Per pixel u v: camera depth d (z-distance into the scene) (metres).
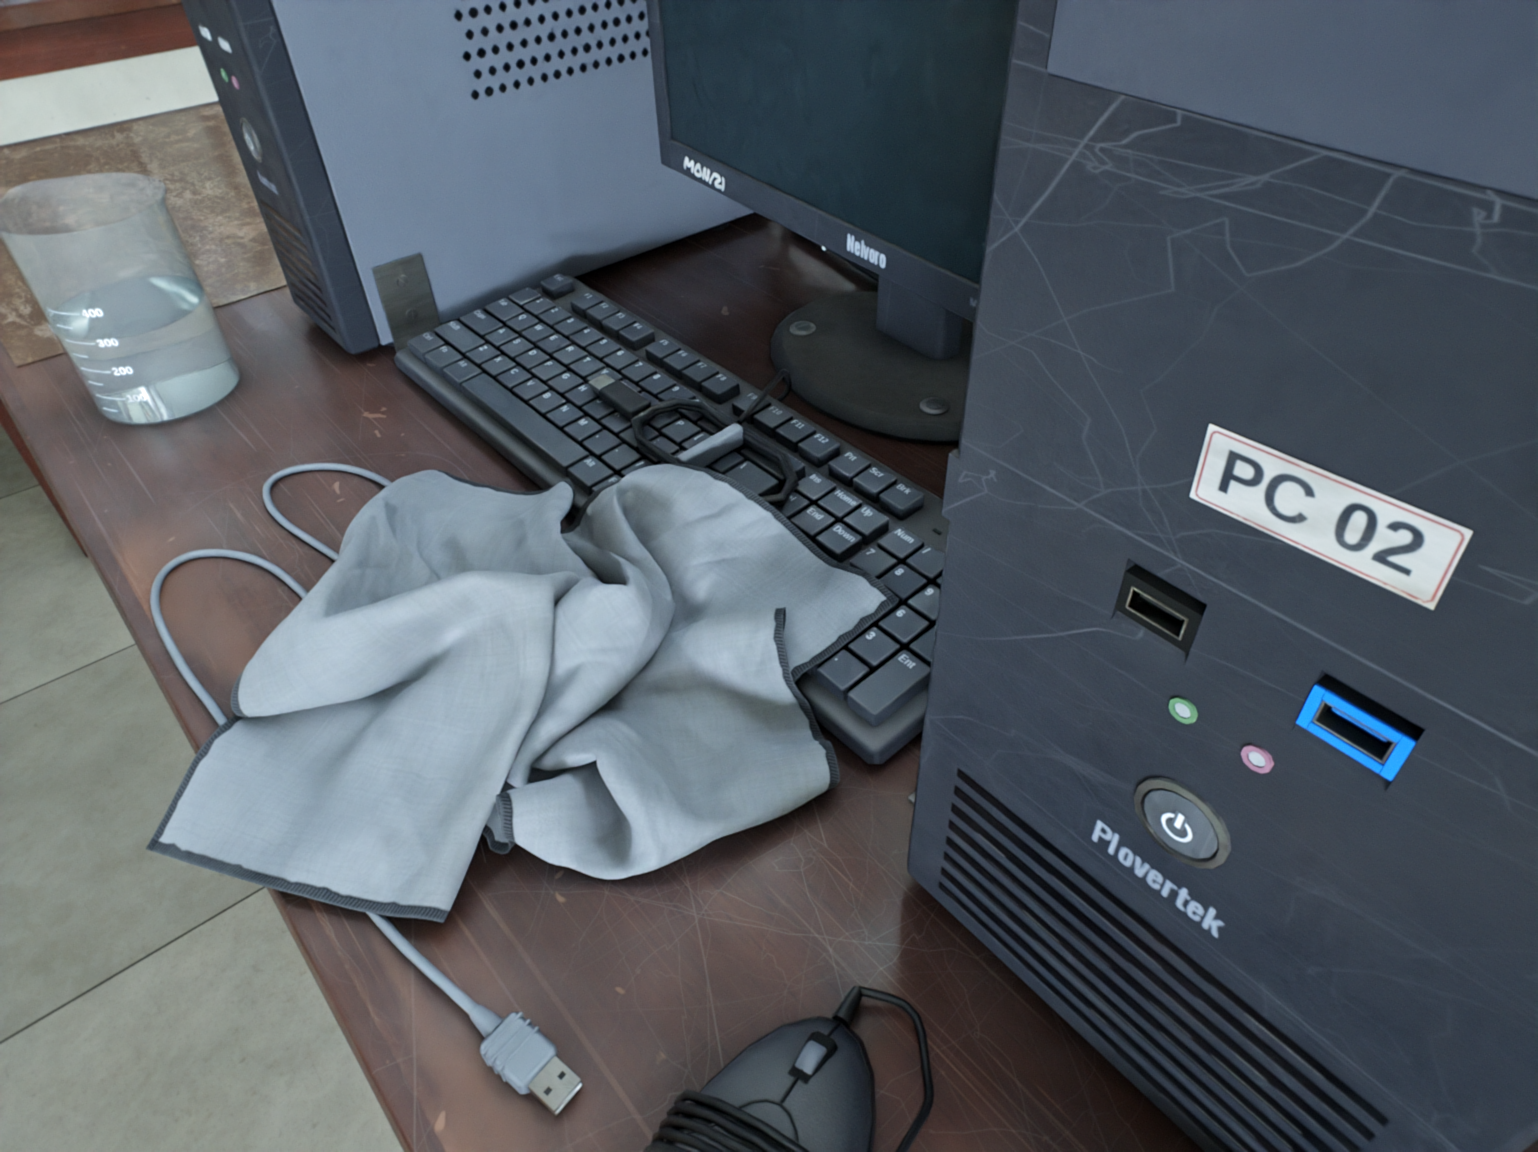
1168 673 0.232
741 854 0.401
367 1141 1.143
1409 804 0.200
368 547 0.476
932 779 0.335
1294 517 0.190
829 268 0.780
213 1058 1.216
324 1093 1.182
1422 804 0.197
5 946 1.330
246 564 0.539
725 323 0.720
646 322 0.674
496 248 0.707
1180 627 0.227
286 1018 1.248
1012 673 0.277
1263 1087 0.274
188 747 1.562
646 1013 0.356
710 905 0.385
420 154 0.642
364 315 0.669
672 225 0.793
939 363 0.640
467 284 0.707
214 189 0.917
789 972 0.365
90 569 1.875
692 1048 0.347
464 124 0.650
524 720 0.414
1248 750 0.223
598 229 0.752
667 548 0.504
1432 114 0.145
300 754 0.440
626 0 0.679
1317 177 0.161
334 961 0.373
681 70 0.669
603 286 0.767
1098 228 0.195
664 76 0.685
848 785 0.424
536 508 0.529
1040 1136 0.324
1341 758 0.208
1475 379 0.157
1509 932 0.195
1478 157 0.143
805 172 0.613
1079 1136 0.324
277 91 0.573
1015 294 0.217
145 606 0.516
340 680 0.439
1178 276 0.186
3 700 1.643
